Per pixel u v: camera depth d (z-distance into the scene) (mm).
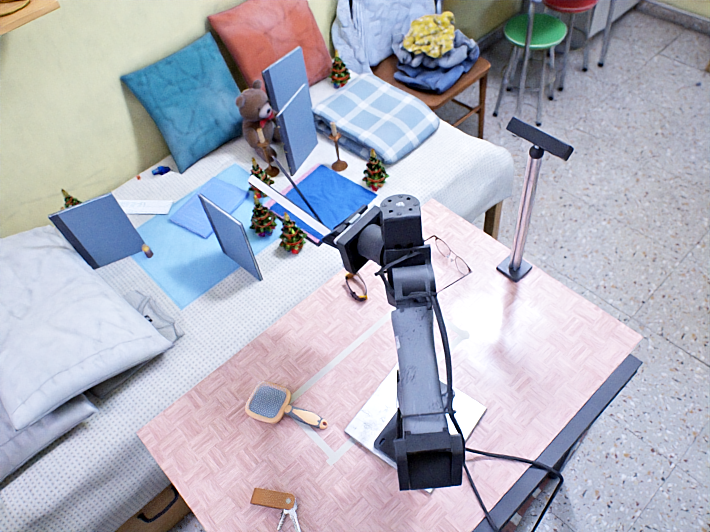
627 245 2463
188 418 1217
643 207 2580
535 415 1152
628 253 2438
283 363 1275
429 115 2073
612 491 1879
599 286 2353
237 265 1814
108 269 1854
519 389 1188
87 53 1847
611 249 2458
